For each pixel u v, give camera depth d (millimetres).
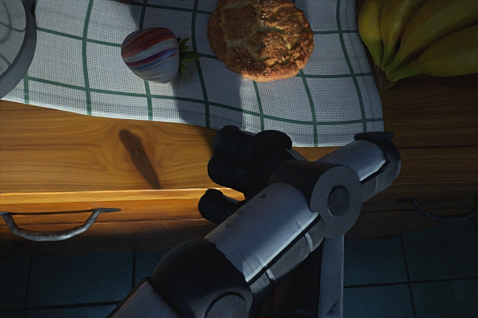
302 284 111
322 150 276
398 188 291
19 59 247
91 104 262
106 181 247
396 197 406
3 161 243
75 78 267
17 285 1018
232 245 93
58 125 255
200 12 300
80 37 279
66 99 260
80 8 287
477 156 293
